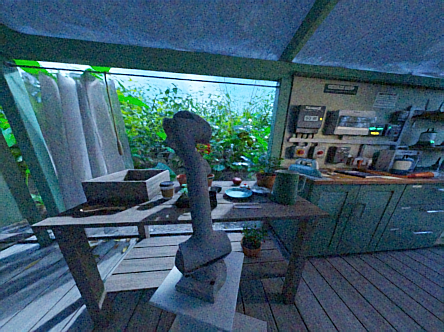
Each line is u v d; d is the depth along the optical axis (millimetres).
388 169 1131
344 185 800
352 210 823
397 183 823
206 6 700
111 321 633
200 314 237
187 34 859
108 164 1048
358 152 1215
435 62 1056
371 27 792
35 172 981
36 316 644
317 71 990
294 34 852
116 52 830
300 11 728
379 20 751
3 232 1422
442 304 738
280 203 598
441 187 894
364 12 718
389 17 728
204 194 270
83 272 505
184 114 296
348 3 676
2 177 850
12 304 689
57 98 883
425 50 919
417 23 748
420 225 991
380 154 1181
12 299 711
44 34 865
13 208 898
